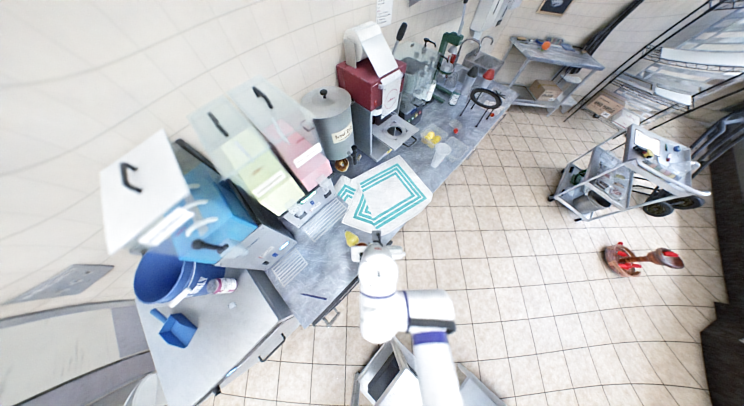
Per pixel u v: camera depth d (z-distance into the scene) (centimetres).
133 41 32.3
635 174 214.4
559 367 128.5
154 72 38.2
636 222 182.6
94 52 29.9
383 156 110.6
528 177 211.0
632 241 172.7
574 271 161.6
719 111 256.3
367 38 63.5
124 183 28.8
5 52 26.1
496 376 129.0
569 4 164.7
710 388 120.2
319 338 144.1
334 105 66.7
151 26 32.9
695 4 166.8
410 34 98.3
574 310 146.6
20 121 29.5
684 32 184.7
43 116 30.4
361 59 69.7
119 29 30.2
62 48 27.9
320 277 83.0
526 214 189.6
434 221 187.8
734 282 150.2
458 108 134.0
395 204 98.3
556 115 265.5
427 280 163.0
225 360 62.0
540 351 134.6
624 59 209.7
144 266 57.2
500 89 146.9
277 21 51.3
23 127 30.0
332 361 136.9
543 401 119.4
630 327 137.5
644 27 179.2
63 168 35.7
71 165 36.3
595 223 183.2
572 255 168.6
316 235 89.3
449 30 122.4
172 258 67.2
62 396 84.6
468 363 134.1
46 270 44.2
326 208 98.3
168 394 56.1
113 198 31.2
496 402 86.5
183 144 48.0
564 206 193.2
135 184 32.5
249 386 128.0
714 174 211.5
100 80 32.3
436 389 30.1
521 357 133.7
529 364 131.1
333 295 79.7
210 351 63.1
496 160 222.5
